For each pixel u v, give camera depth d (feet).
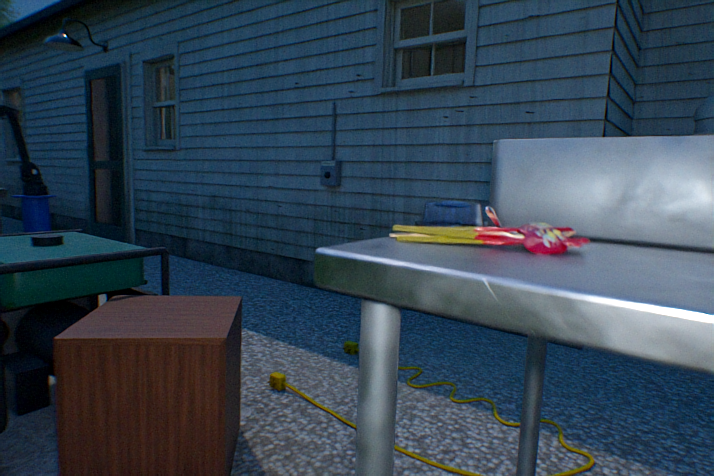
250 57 12.510
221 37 13.159
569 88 7.835
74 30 18.511
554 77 7.947
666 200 1.355
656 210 1.372
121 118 16.573
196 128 14.230
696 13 9.173
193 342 3.767
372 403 1.185
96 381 3.700
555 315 0.816
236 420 4.845
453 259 1.058
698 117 7.883
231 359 4.225
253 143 12.704
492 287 0.881
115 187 17.358
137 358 3.721
